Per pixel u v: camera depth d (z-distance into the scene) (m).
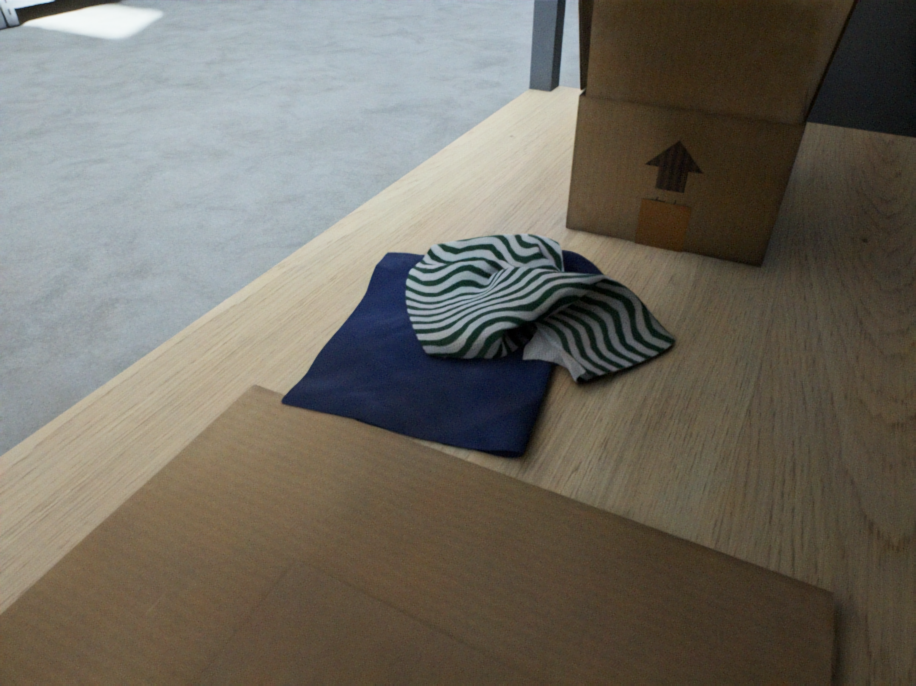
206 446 0.447
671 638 0.337
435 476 0.424
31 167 1.347
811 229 0.702
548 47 1.043
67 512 0.412
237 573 0.369
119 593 0.360
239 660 0.326
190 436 0.464
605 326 0.544
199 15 2.491
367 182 1.281
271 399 0.483
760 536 0.395
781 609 0.350
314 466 0.431
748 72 0.546
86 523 0.405
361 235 0.696
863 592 0.366
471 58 1.990
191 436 0.464
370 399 0.483
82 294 0.971
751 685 0.319
